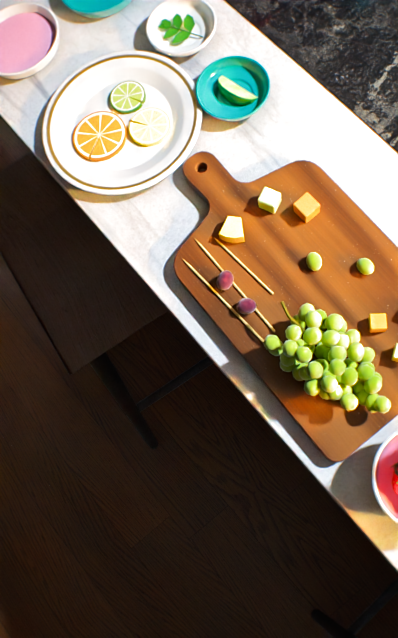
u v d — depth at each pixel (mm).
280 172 808
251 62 850
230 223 783
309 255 762
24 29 930
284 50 870
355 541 1558
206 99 859
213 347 784
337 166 819
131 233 836
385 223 792
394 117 823
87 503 1672
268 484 1621
